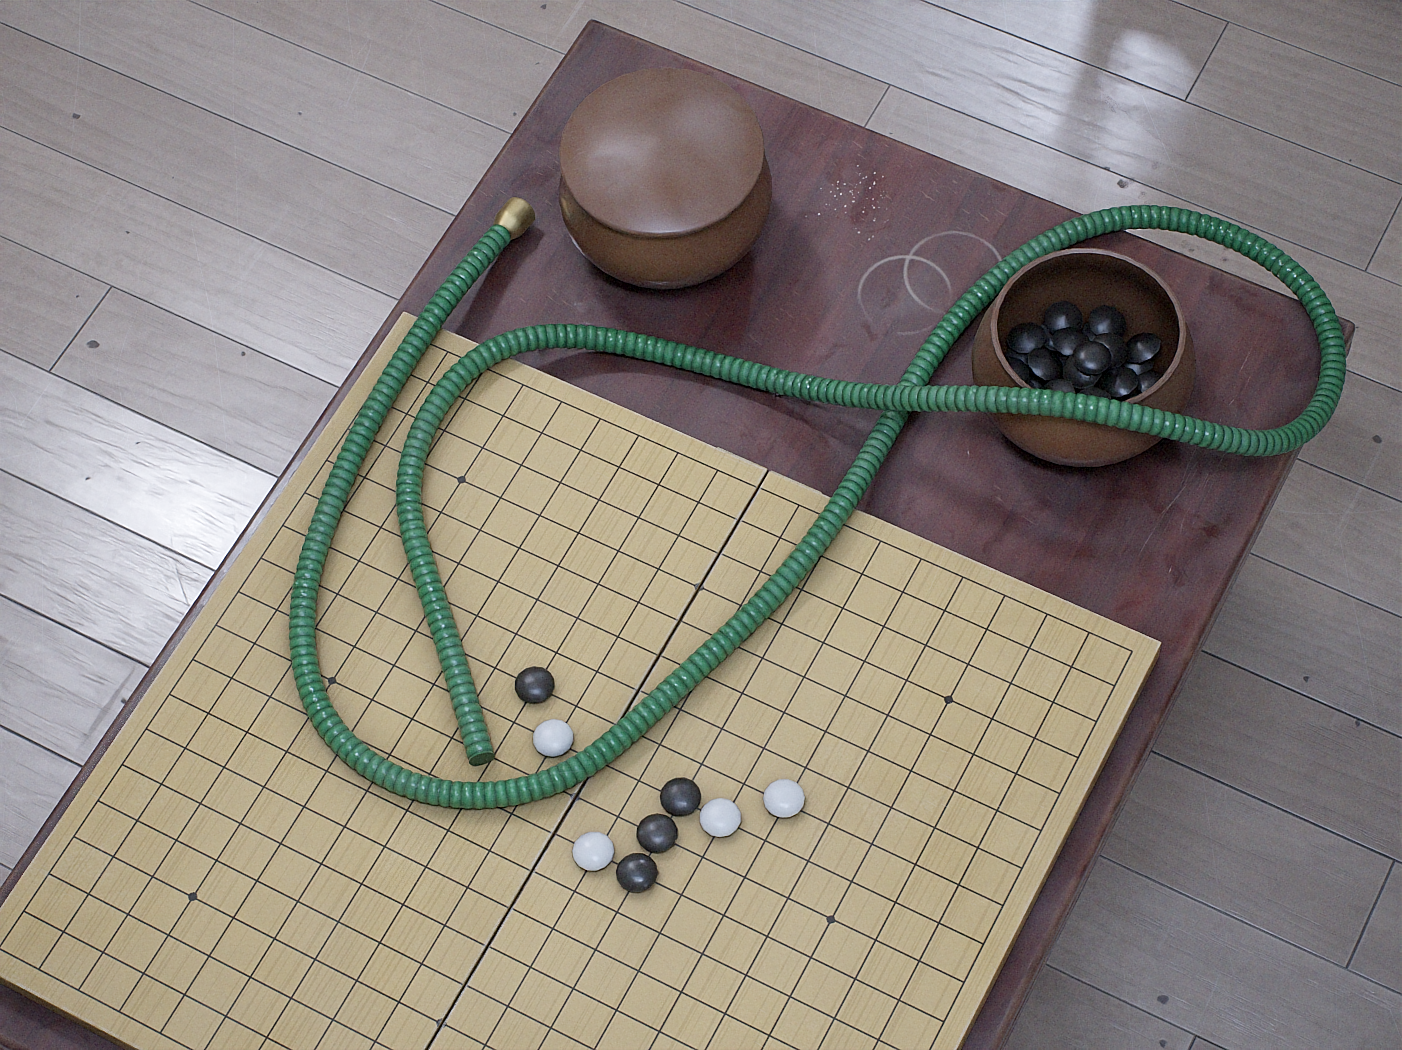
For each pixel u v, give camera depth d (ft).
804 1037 4.497
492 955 4.583
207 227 6.330
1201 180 6.278
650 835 4.641
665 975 4.555
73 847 4.703
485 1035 4.520
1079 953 5.445
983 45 6.478
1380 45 6.431
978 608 4.841
